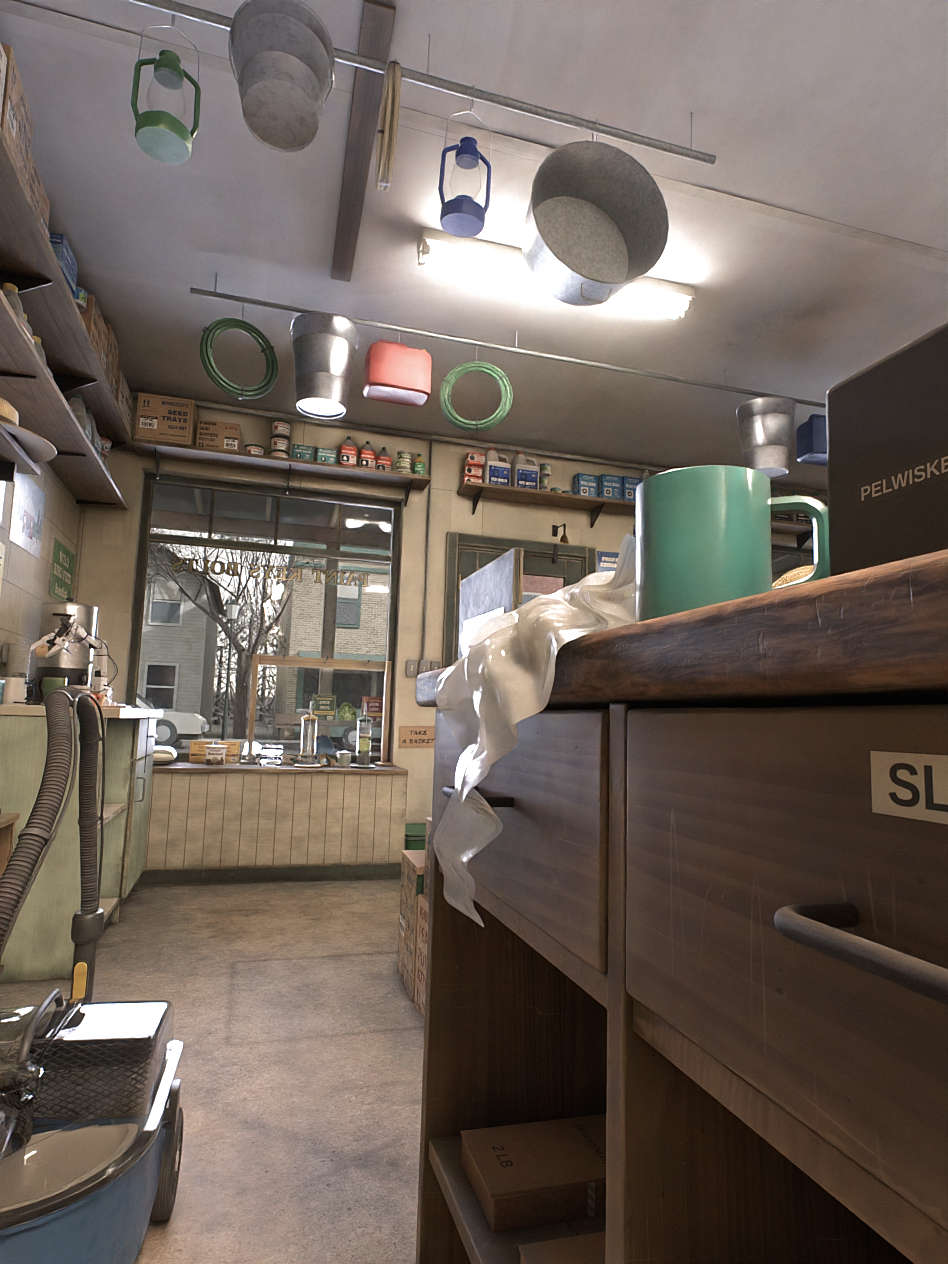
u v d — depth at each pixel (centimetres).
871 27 203.6
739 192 266.5
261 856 397.2
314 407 333.3
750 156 249.8
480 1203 72.9
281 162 258.9
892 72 217.1
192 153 256.2
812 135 240.5
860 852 27.3
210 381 430.6
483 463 488.2
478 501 493.2
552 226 229.6
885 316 342.8
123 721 320.2
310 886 390.1
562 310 345.3
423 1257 82.9
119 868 314.2
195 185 271.6
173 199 279.4
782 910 26.3
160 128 179.7
